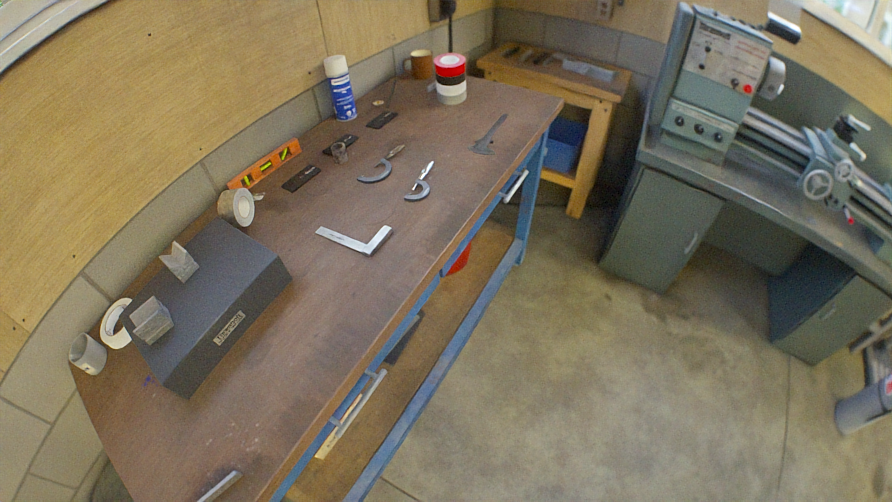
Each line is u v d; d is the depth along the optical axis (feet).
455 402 4.307
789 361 4.203
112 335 1.640
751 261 5.043
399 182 2.573
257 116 2.611
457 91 3.244
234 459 1.339
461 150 2.823
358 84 3.521
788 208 3.240
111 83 1.380
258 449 1.384
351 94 3.092
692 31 2.689
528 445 3.916
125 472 1.182
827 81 2.668
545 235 6.089
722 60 2.702
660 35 4.198
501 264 4.881
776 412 3.716
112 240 1.806
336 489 3.056
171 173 2.099
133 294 1.955
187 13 1.609
